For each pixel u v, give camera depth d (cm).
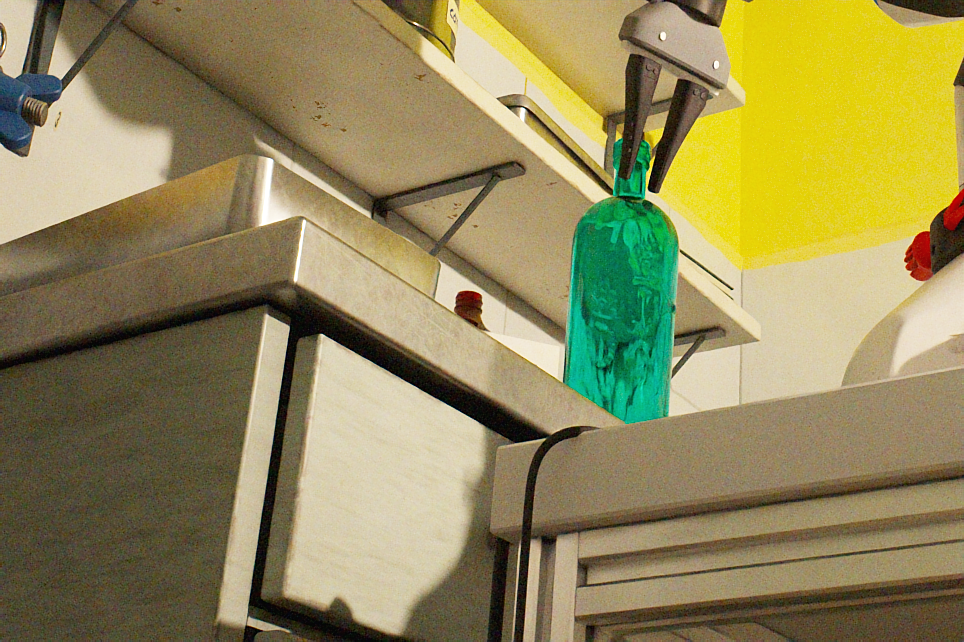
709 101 221.4
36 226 132.6
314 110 157.5
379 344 83.7
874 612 78.7
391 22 145.3
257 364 77.6
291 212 87.0
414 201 172.8
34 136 134.1
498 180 166.9
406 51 147.6
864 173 254.0
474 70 197.1
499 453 70.0
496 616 72.4
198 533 75.0
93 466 80.7
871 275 244.6
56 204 134.9
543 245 182.6
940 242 83.9
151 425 79.7
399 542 81.7
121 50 144.8
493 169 166.3
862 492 61.3
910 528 60.5
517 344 110.2
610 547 66.2
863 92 260.5
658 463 65.5
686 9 125.0
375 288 83.2
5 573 80.8
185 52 148.9
